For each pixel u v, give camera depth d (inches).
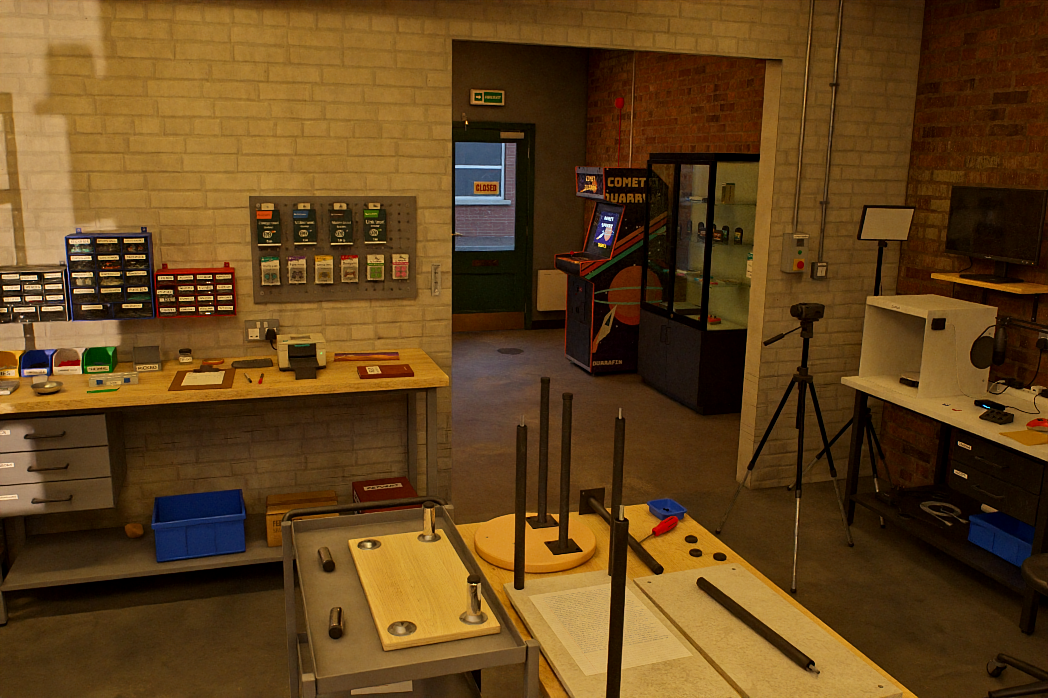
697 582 82.96
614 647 58.54
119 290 136.99
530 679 66.37
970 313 151.33
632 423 236.64
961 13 168.66
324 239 150.37
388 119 149.96
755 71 237.57
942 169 175.92
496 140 343.79
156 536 135.15
